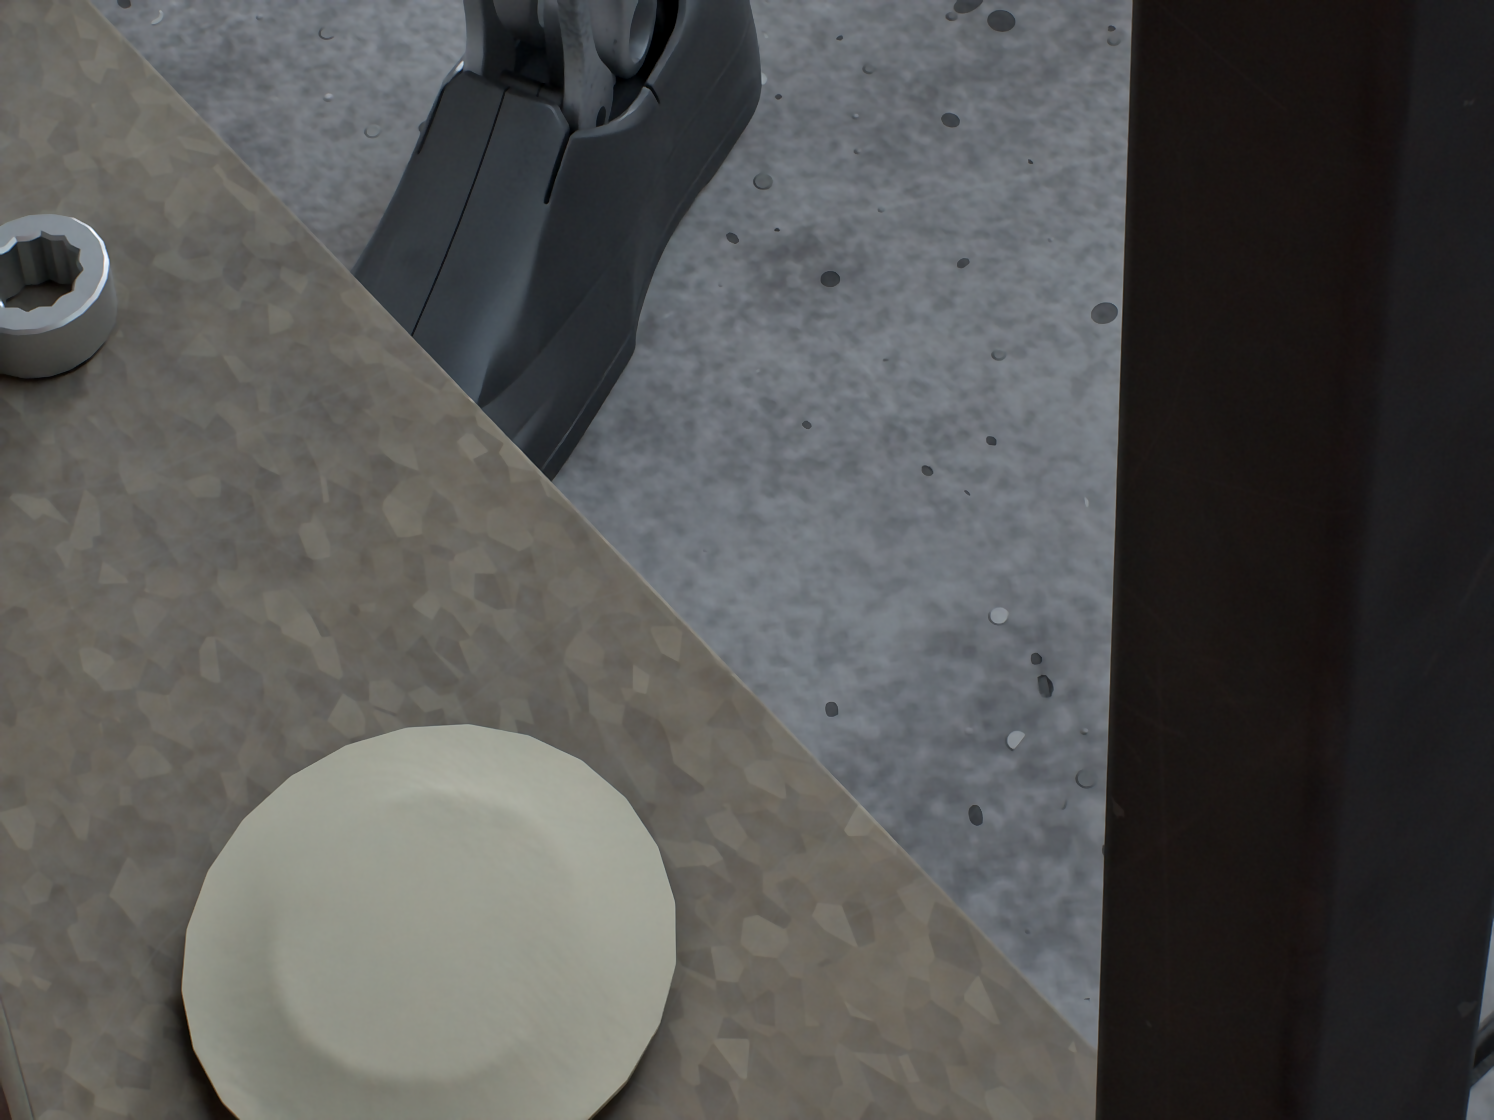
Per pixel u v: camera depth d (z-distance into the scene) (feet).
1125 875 1.262
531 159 3.178
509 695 1.728
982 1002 1.617
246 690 1.736
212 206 1.927
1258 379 1.071
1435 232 1.019
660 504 3.174
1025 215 3.362
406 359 1.858
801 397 3.241
